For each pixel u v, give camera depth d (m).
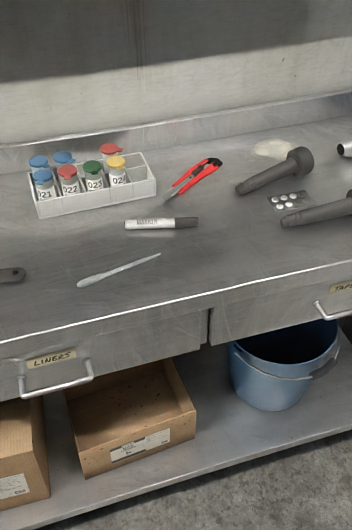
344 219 0.985
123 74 1.037
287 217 0.956
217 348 1.619
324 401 1.493
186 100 1.116
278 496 1.528
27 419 1.186
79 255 0.917
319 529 1.467
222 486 1.547
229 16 1.025
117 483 1.329
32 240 0.944
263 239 0.947
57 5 0.922
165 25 0.999
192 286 0.865
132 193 1.014
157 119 1.125
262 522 1.479
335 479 1.564
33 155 1.077
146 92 1.077
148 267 0.896
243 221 0.983
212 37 1.042
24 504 1.291
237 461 1.383
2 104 1.007
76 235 0.954
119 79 1.042
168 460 1.370
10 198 1.030
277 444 1.402
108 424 1.437
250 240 0.945
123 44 0.999
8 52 0.949
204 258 0.912
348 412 1.469
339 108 1.232
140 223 0.954
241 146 1.163
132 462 1.366
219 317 0.936
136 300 0.843
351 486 1.550
